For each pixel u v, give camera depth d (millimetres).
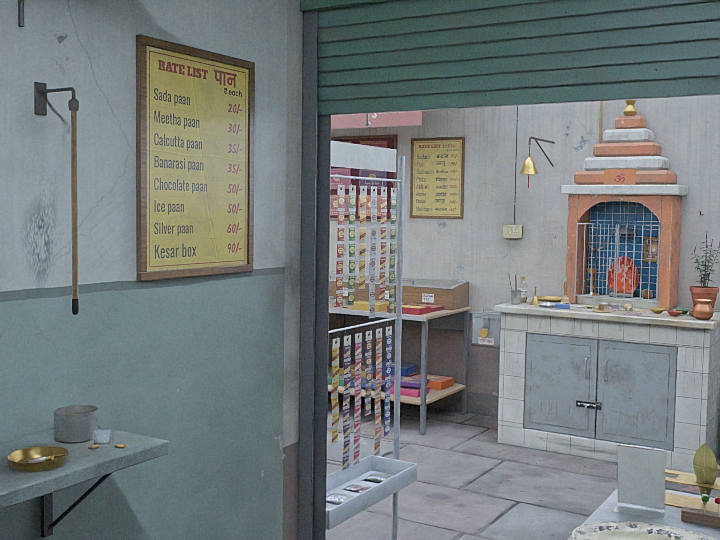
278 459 2664
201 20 2272
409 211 6478
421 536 3918
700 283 5226
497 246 6116
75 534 1993
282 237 2626
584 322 5170
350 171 6712
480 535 3947
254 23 2461
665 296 5260
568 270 5574
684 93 2137
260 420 2576
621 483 1890
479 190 6167
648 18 2139
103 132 2006
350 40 2602
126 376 2105
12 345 1822
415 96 2535
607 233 5665
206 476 2378
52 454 1695
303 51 2661
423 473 4852
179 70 2191
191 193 2251
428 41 2463
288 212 2646
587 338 5178
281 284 2633
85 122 1959
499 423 5495
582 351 5186
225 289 2408
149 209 2125
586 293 5761
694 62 2113
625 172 5347
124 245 2078
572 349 5218
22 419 1852
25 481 1548
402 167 3442
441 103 2491
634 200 5330
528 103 2352
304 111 2670
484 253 6171
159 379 2203
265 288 2565
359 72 2611
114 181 2041
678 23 2111
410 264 6496
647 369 4988
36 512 1896
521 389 5405
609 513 1853
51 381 1913
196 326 2313
